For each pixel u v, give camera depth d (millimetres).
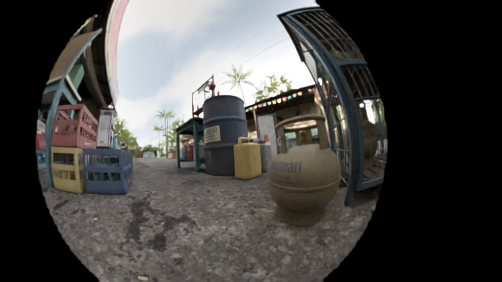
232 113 1128
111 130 3047
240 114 1167
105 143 2732
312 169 163
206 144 1239
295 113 4830
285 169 221
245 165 815
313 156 176
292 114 4985
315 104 3768
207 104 1232
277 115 5763
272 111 5908
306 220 163
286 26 253
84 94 1944
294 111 4868
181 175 1187
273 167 272
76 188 224
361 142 83
